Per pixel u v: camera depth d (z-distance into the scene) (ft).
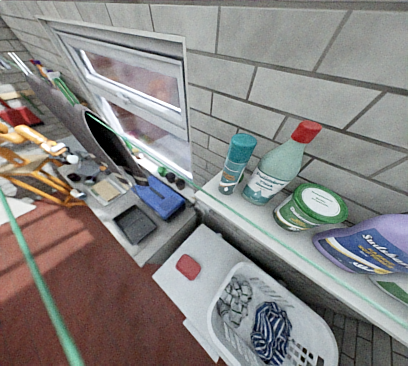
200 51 1.054
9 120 4.534
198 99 1.369
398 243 0.660
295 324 2.279
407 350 1.741
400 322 0.337
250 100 1.064
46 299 0.329
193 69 1.189
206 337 2.255
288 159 0.835
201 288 2.662
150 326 4.114
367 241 0.772
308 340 2.021
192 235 3.308
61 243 5.443
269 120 1.075
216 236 3.324
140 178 1.806
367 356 1.997
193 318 2.388
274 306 2.429
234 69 0.990
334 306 2.614
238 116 1.219
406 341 0.799
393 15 0.526
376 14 0.545
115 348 3.808
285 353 2.118
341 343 2.351
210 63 1.067
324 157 1.006
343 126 0.828
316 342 1.929
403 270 0.720
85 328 4.018
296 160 0.827
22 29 3.192
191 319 2.380
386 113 0.694
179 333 4.054
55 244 5.408
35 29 2.727
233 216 1.258
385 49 0.582
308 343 1.997
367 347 2.057
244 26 0.807
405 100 0.634
